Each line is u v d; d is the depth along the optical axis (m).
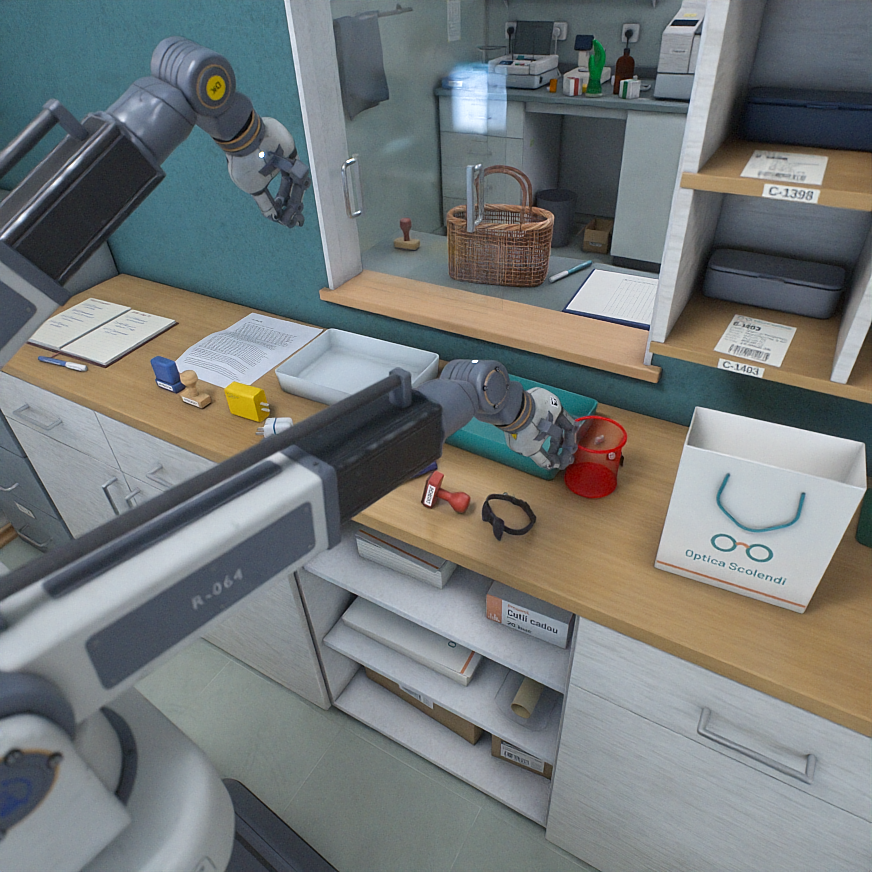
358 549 1.281
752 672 0.758
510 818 1.461
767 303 0.839
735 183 0.649
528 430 0.825
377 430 0.621
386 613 1.444
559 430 0.834
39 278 0.605
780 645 0.783
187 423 1.200
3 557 2.162
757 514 0.761
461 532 0.954
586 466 1.052
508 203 3.866
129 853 0.451
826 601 0.830
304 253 1.381
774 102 0.713
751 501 0.754
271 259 1.444
